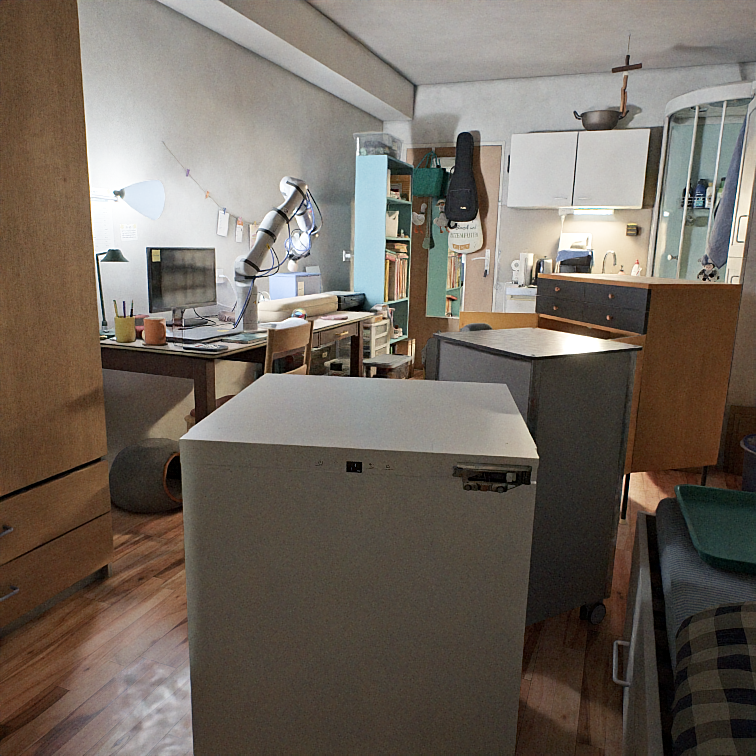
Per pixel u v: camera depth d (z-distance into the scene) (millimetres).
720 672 813
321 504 1042
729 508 1620
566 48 4315
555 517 1757
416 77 5153
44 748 1429
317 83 4307
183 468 1053
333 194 4778
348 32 4098
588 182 4791
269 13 3257
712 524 1522
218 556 1080
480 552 1032
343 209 4970
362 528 1044
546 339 1889
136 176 2868
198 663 1127
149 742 1454
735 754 685
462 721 1099
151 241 2999
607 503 1862
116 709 1553
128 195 2671
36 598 1861
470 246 5352
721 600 1201
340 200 4903
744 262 3170
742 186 3426
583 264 4837
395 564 1051
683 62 4567
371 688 1103
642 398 2538
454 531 1029
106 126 2679
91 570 2054
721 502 1657
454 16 3767
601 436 1791
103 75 2638
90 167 2621
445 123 5378
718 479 3234
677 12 3618
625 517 2672
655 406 2567
